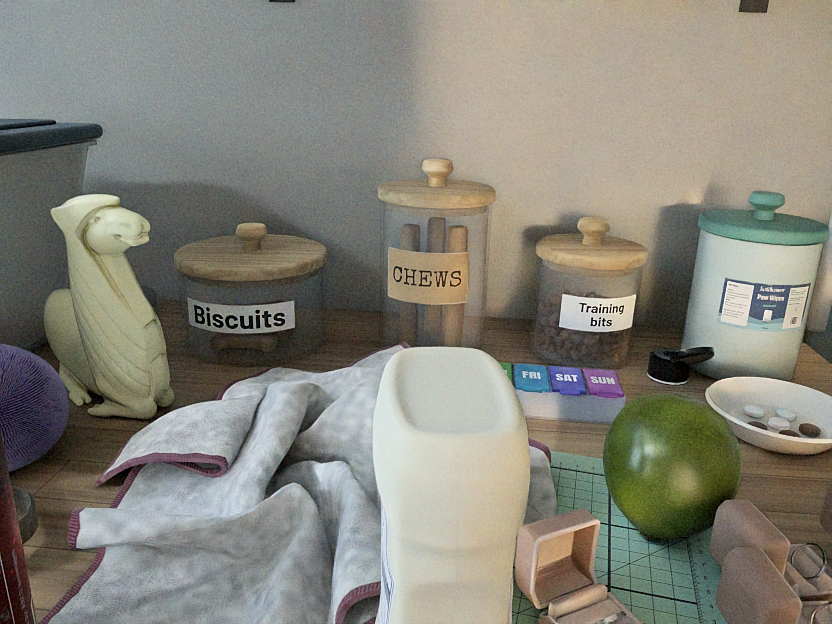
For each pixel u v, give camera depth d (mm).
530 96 626
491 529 170
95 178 690
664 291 673
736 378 510
